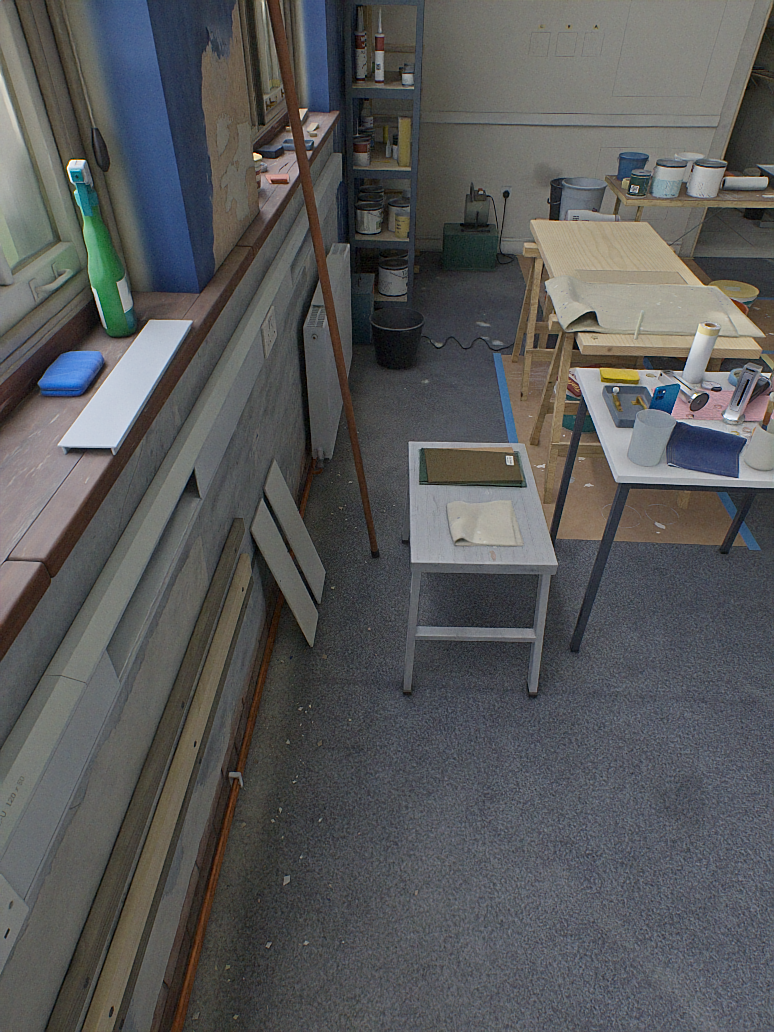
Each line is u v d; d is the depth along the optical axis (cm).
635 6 431.9
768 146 631.7
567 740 189.7
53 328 106.8
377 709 196.6
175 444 120.2
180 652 129.8
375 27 444.0
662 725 194.3
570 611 228.7
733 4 429.9
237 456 166.7
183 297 130.9
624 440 178.3
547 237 316.1
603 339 226.4
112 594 91.3
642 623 225.0
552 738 190.1
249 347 155.3
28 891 70.9
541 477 290.7
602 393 196.9
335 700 198.8
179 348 112.9
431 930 151.7
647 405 192.7
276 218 181.8
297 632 219.3
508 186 500.8
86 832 93.9
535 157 488.3
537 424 298.8
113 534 97.9
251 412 179.7
